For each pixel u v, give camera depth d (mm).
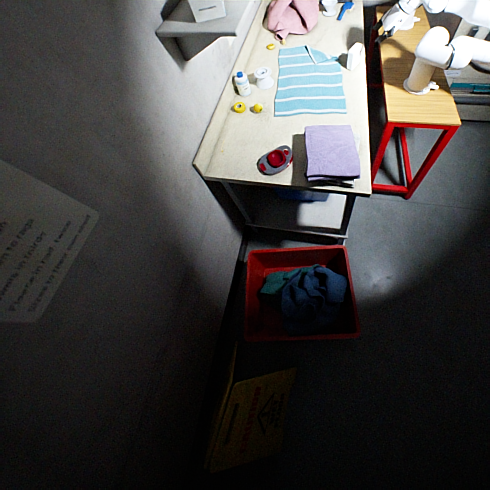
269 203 1686
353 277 1572
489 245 1602
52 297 516
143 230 765
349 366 1332
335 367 1335
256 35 1669
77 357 577
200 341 1177
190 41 853
